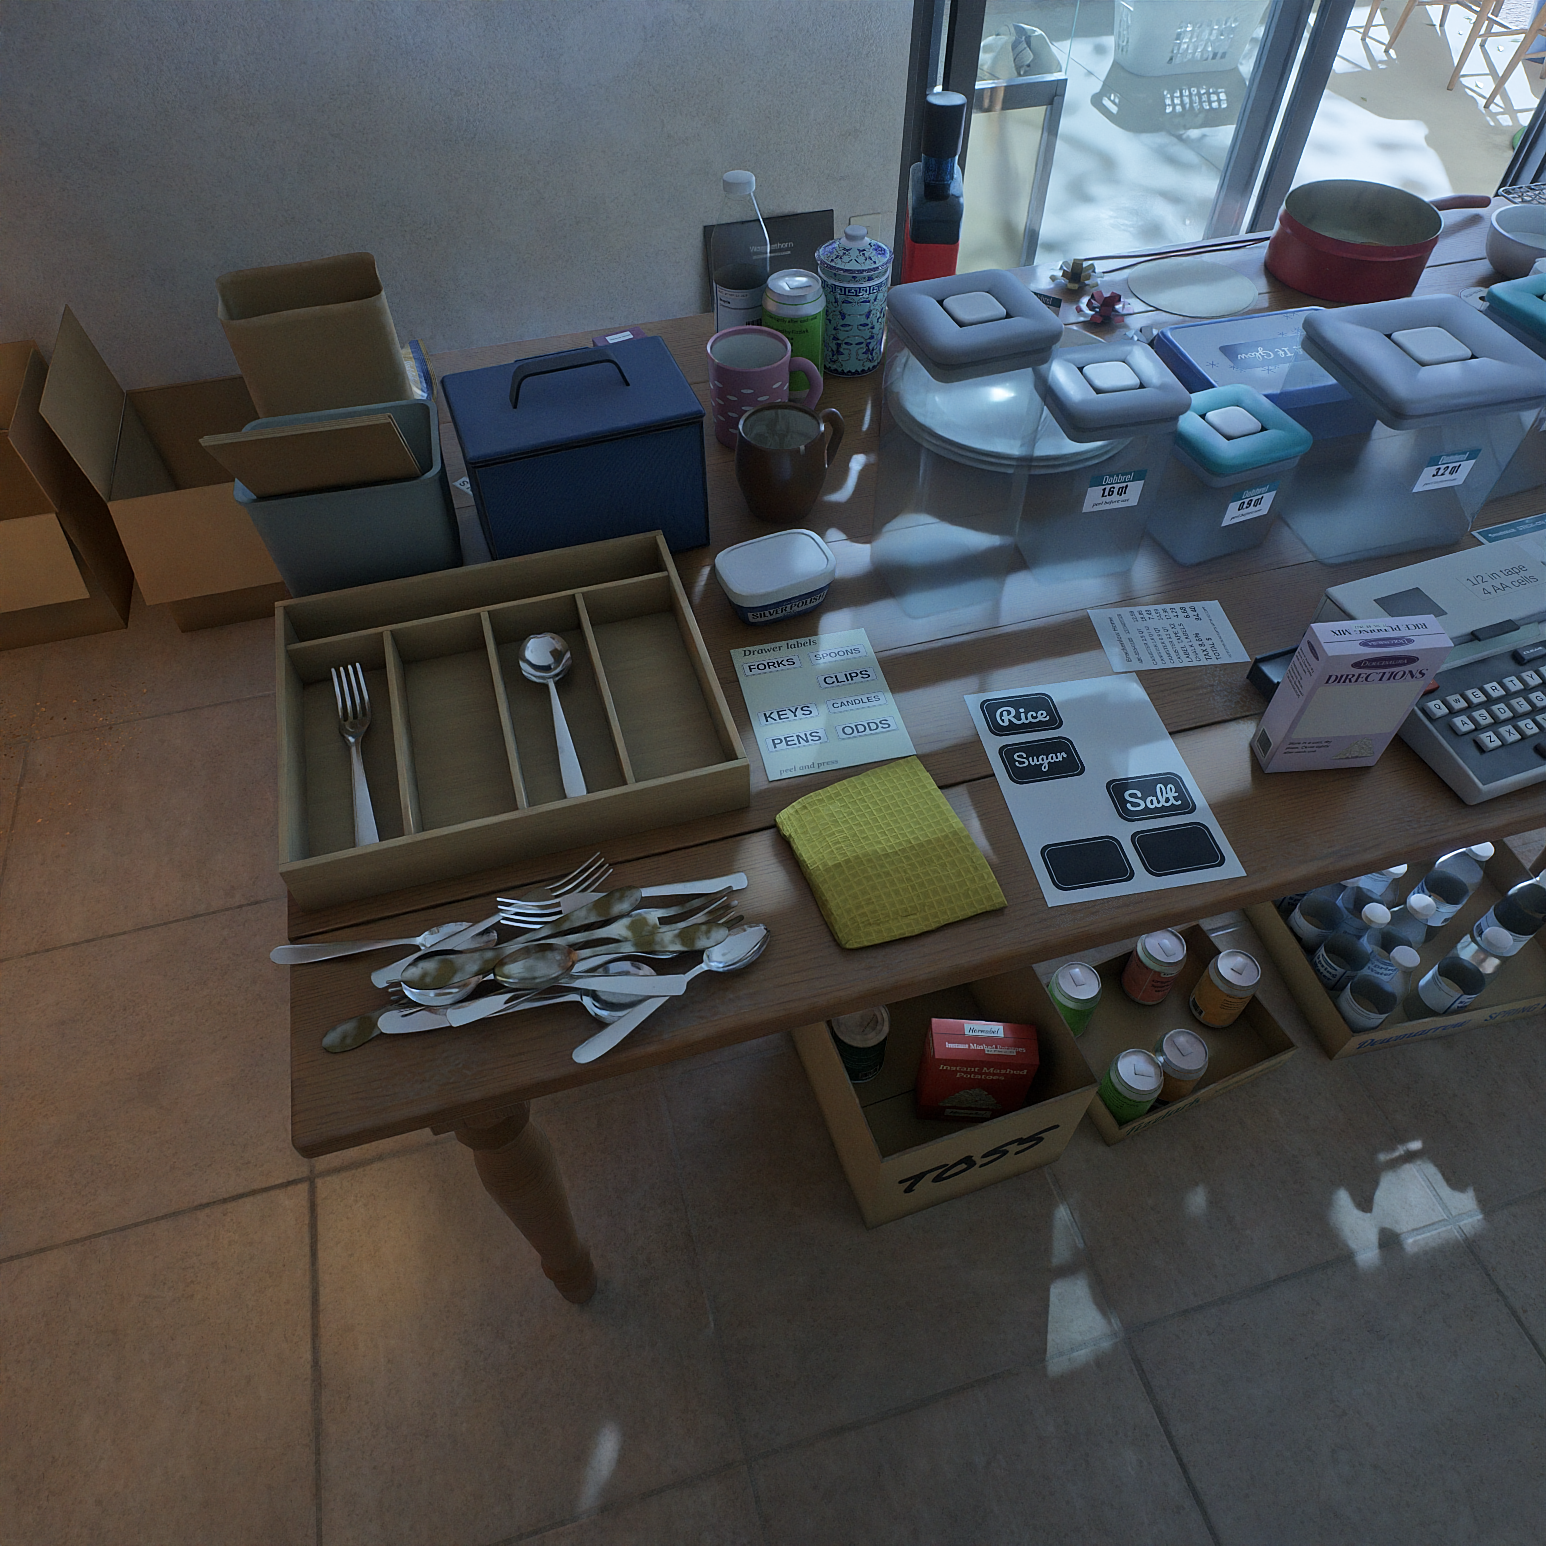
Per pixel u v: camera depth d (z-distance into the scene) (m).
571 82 1.921
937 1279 1.314
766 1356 1.261
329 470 0.833
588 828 0.789
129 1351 1.267
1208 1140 1.421
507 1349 1.267
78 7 1.661
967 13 2.075
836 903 0.754
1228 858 0.793
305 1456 1.199
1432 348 0.920
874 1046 1.391
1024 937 0.751
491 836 0.764
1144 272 1.362
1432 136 3.517
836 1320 1.285
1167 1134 1.426
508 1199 0.965
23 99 1.725
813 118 2.079
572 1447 1.204
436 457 0.894
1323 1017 1.489
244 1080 1.479
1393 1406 1.226
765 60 1.981
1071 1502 1.170
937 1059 1.298
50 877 1.692
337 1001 0.722
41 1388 1.243
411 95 1.868
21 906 1.658
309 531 0.892
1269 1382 1.242
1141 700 0.894
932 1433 1.211
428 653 0.915
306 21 1.752
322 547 0.907
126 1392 1.240
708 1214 1.363
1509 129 3.551
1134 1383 1.242
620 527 0.970
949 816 0.803
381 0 1.759
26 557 1.861
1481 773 0.810
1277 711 0.816
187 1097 1.464
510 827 0.762
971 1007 1.540
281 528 0.884
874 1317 1.287
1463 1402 1.228
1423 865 1.692
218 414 2.111
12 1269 1.325
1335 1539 1.148
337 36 1.778
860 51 2.015
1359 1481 1.181
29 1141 1.426
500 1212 1.366
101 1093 1.468
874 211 2.249
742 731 0.874
